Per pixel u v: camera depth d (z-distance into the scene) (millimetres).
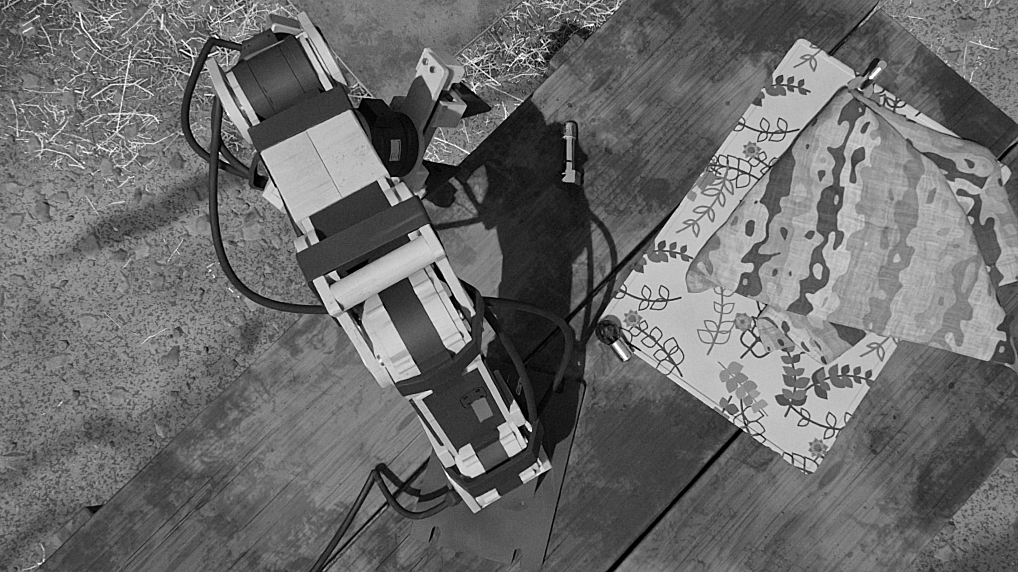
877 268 952
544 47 1891
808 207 954
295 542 938
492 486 786
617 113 1014
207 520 942
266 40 767
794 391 960
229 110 670
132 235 1827
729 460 950
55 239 1826
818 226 950
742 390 960
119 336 1793
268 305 722
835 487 945
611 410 959
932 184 957
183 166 1850
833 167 957
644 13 1034
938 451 951
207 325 1796
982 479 946
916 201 957
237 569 934
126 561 936
